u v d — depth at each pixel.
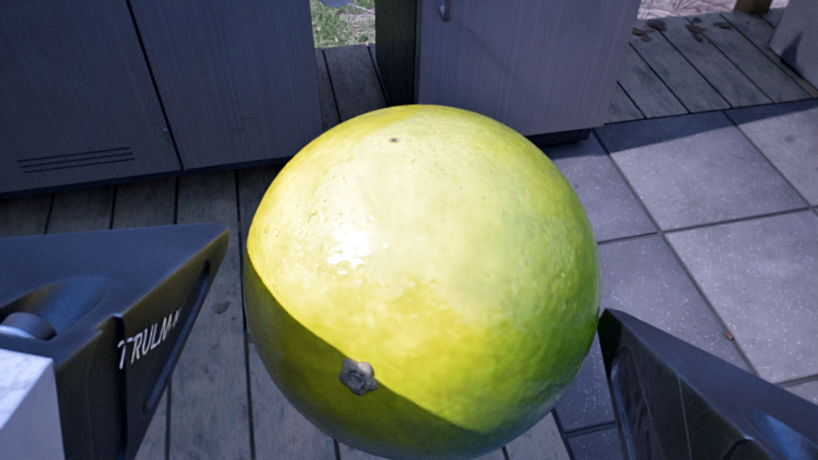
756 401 0.091
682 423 0.091
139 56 1.131
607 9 1.334
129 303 0.072
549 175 0.109
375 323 0.093
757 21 2.224
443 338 0.093
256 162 1.399
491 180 0.099
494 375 0.096
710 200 1.567
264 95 1.254
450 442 0.103
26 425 0.051
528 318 0.096
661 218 1.517
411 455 0.107
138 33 1.120
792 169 1.664
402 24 1.434
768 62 2.034
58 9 1.037
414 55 1.362
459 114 0.112
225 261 1.374
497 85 1.415
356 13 2.912
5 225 1.422
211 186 1.535
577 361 0.109
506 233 0.096
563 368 0.105
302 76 1.243
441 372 0.094
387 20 1.614
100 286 0.076
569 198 0.110
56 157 1.243
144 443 1.086
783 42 2.008
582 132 1.658
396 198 0.095
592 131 1.751
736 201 1.569
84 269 0.079
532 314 0.097
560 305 0.100
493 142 0.106
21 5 1.018
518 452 1.100
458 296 0.092
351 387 0.097
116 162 1.286
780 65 2.024
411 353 0.094
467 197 0.096
